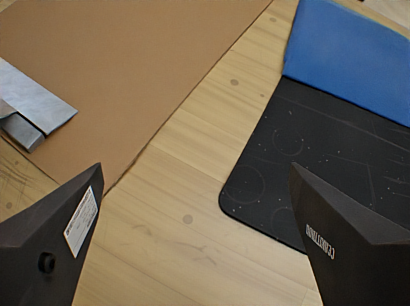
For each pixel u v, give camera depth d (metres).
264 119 0.255
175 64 0.272
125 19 0.293
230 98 0.266
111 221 0.203
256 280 0.197
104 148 0.224
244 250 0.206
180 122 0.247
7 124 0.213
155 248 0.199
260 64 0.290
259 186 0.226
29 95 0.231
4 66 0.244
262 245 0.209
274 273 0.201
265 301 0.191
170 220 0.209
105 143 0.226
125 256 0.193
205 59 0.280
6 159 0.211
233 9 0.321
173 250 0.200
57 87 0.244
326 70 0.286
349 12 0.340
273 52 0.301
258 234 0.213
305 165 0.240
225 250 0.204
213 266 0.198
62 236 0.090
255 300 0.191
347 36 0.319
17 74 0.242
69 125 0.229
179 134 0.242
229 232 0.211
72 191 0.098
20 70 0.248
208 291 0.190
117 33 0.282
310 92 0.277
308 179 0.111
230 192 0.221
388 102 0.280
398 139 0.267
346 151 0.251
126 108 0.243
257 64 0.290
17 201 0.198
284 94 0.271
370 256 0.074
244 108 0.263
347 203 0.094
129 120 0.239
